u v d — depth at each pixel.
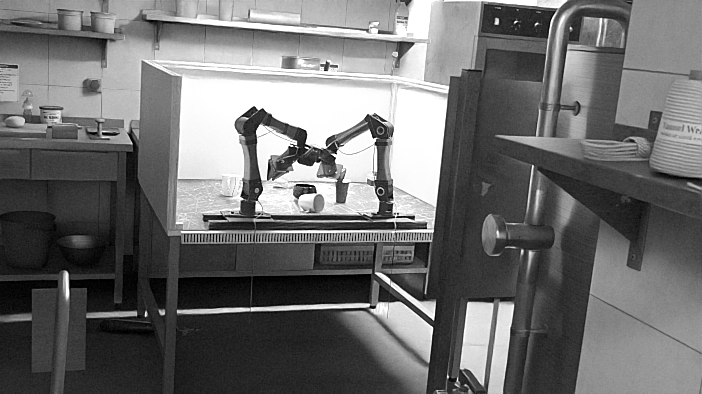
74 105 4.702
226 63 4.938
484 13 4.657
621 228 1.322
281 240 3.326
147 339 4.011
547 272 2.282
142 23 4.729
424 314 4.081
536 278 2.222
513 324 2.246
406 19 5.014
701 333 1.212
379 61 5.258
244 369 3.758
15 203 4.710
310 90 4.392
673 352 1.266
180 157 4.228
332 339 4.222
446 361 2.749
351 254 4.869
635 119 1.356
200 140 4.245
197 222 3.352
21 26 4.306
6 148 4.033
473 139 2.603
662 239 1.292
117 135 4.463
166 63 4.073
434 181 4.103
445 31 5.062
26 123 4.406
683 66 1.253
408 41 4.984
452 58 4.967
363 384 3.706
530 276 2.203
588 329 1.469
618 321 1.391
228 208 3.658
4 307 4.273
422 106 4.241
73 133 4.186
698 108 0.959
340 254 4.845
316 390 3.602
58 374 1.962
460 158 2.602
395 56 4.897
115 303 4.475
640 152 1.114
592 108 2.079
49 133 4.323
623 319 1.379
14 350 3.748
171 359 3.314
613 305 1.404
